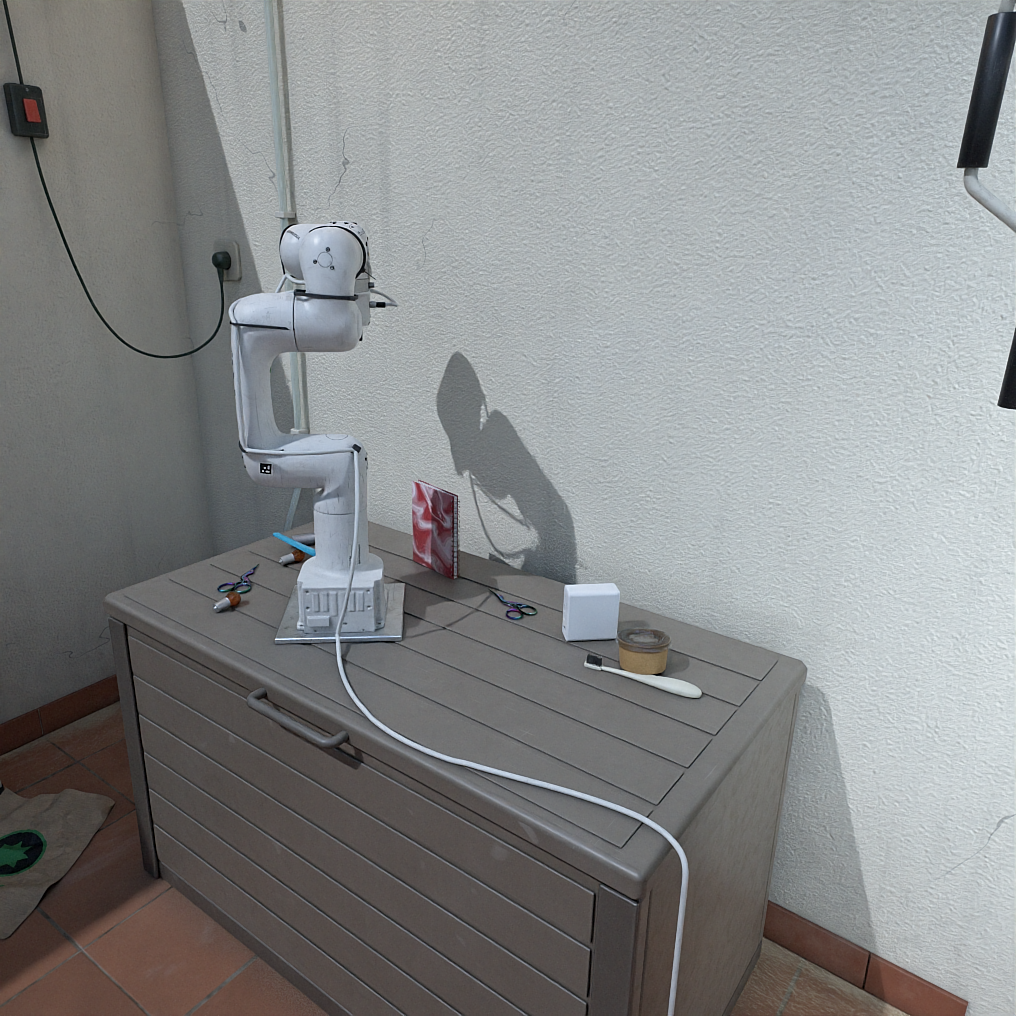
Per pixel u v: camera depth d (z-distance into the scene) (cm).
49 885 147.4
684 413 126.7
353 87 149.3
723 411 122.8
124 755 184.0
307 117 157.9
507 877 92.7
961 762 115.4
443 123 139.7
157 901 146.2
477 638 122.8
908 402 107.5
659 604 138.3
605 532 141.1
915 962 127.4
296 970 129.3
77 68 167.1
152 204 184.9
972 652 110.8
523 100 129.6
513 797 90.1
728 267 117.0
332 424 176.3
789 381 115.9
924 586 112.2
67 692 193.5
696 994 108.2
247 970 133.5
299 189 164.1
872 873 127.8
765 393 118.4
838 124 104.3
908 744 119.2
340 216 159.3
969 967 122.5
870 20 99.7
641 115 119.0
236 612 129.6
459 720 103.0
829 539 118.3
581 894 86.3
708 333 121.2
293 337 110.9
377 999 115.9
